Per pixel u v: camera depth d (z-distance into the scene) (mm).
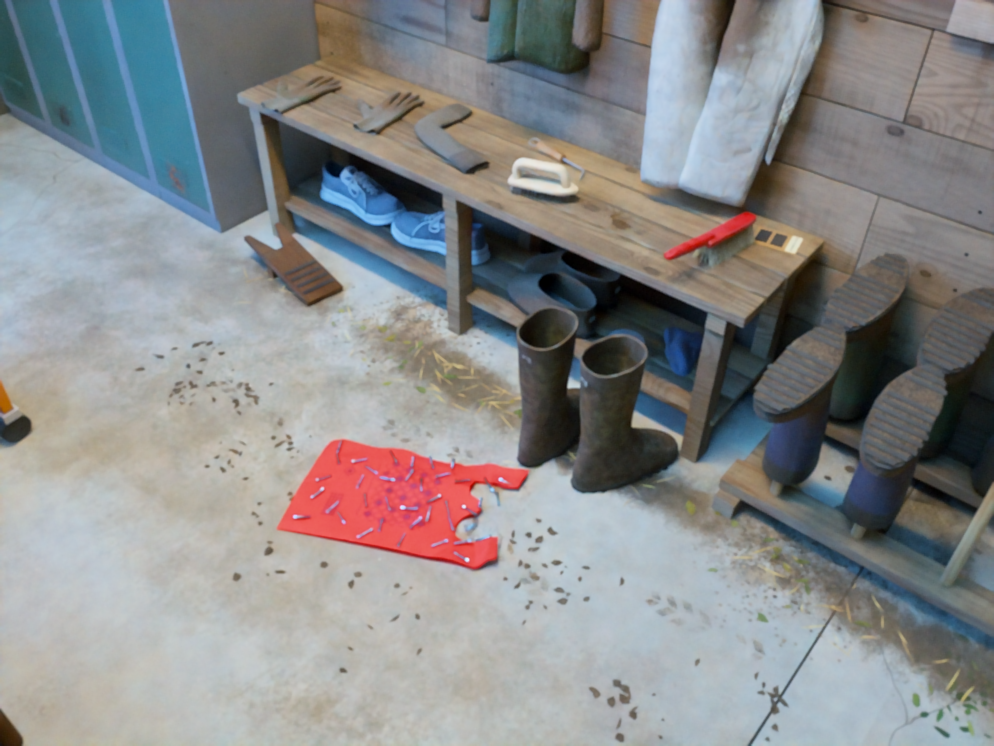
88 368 2328
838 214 1962
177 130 2636
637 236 1994
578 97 2252
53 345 2395
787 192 2014
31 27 2902
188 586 1831
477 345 2413
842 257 2008
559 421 2040
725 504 1960
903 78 1733
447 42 2443
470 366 2348
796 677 1693
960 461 2078
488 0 2101
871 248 1952
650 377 2145
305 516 1955
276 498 2007
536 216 2052
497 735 1602
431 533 1921
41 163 3128
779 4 1747
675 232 2020
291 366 2341
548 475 2066
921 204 1836
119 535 1926
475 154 2224
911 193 1838
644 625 1773
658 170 2033
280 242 2676
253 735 1598
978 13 1578
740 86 1835
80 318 2483
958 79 1672
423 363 2353
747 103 1857
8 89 3258
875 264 1859
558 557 1894
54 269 2655
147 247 2746
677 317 2319
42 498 2001
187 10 2389
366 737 1597
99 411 2209
